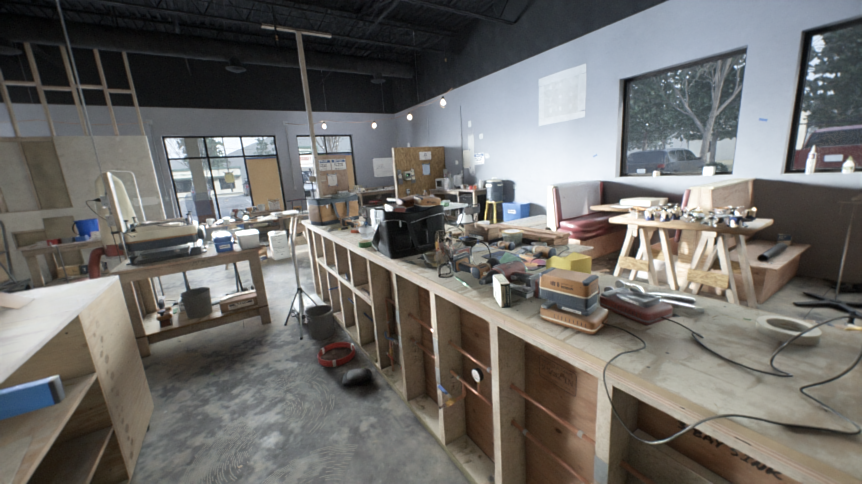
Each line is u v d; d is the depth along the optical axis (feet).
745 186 11.898
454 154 27.688
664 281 11.876
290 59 20.907
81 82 22.795
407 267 5.444
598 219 15.095
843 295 9.926
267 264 18.691
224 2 18.570
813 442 1.741
